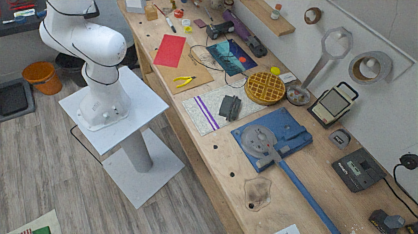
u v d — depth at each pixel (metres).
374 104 0.766
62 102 0.889
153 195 1.471
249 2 1.017
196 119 0.847
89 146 1.615
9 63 1.745
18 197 1.380
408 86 0.655
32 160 1.517
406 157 0.679
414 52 0.584
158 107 0.922
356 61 0.683
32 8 1.288
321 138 0.862
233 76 1.001
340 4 0.729
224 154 0.783
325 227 0.680
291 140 0.818
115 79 0.758
